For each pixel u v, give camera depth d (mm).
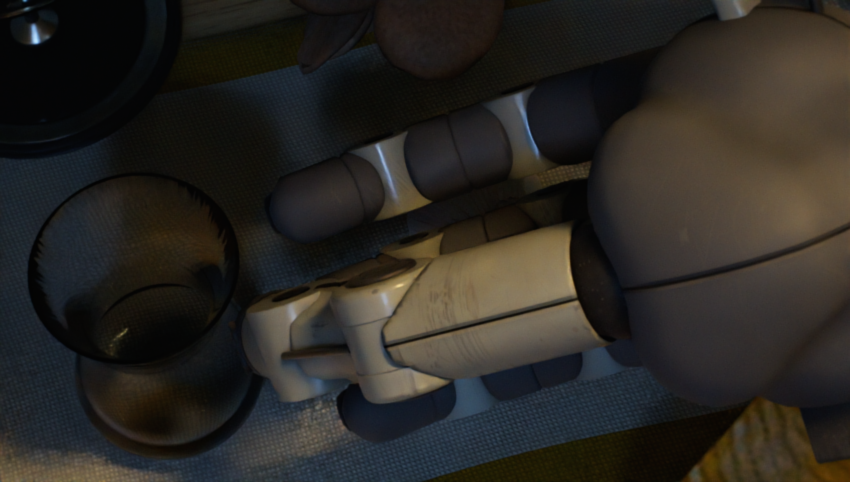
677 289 465
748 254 456
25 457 654
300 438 656
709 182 462
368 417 584
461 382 590
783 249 454
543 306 488
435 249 586
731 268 458
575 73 568
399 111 708
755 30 483
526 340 494
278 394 551
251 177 698
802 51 476
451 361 504
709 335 467
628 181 470
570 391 661
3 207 695
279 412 660
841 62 474
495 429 656
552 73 714
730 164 462
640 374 663
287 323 541
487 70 715
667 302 468
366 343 511
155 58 709
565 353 499
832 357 484
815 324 466
